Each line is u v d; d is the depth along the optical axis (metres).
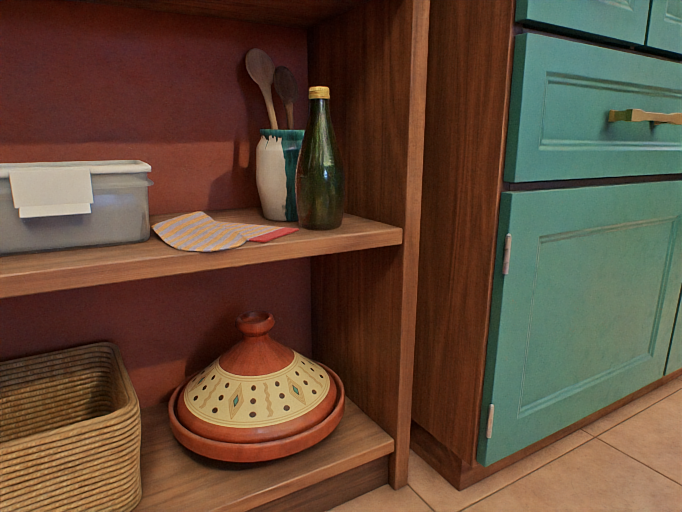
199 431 0.661
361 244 0.626
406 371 0.719
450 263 0.688
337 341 0.882
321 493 0.713
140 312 0.792
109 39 0.679
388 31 0.630
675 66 0.711
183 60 0.737
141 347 0.806
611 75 0.631
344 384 0.879
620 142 0.685
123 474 0.572
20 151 0.654
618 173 0.692
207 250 0.515
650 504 0.735
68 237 0.513
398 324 0.699
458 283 0.678
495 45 0.566
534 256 0.631
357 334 0.811
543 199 0.614
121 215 0.535
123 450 0.564
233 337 0.892
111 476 0.562
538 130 0.579
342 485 0.732
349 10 0.705
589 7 0.578
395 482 0.766
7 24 0.614
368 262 0.750
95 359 0.730
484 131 0.600
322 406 0.711
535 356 0.697
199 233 0.590
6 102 0.633
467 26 0.600
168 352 0.833
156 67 0.720
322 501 0.718
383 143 0.674
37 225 0.496
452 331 0.703
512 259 0.608
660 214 0.787
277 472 0.671
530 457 0.852
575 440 0.900
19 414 0.683
